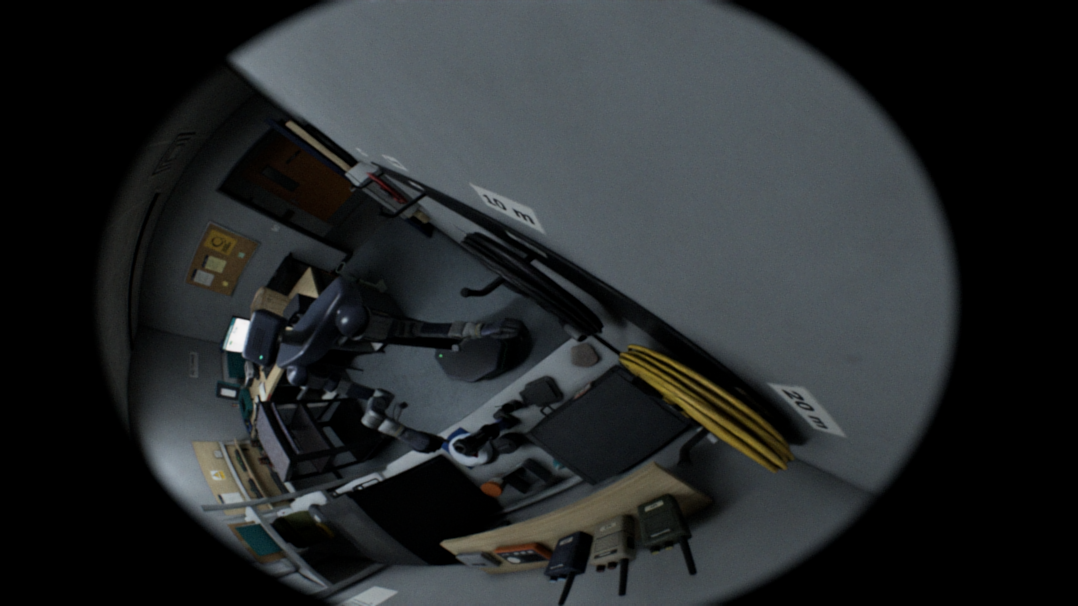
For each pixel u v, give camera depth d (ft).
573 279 0.832
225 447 2.584
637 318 0.686
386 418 1.967
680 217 0.217
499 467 2.409
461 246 6.898
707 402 0.419
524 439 2.483
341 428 5.615
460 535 1.299
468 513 1.728
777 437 0.288
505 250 0.763
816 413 0.218
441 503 1.708
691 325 0.456
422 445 1.891
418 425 5.641
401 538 0.930
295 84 0.320
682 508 0.649
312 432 4.061
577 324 0.815
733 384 0.490
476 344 5.095
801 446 0.354
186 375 2.996
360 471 5.551
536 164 0.307
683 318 0.459
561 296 0.715
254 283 6.135
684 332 0.526
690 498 0.667
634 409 1.679
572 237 0.510
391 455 5.506
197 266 3.561
